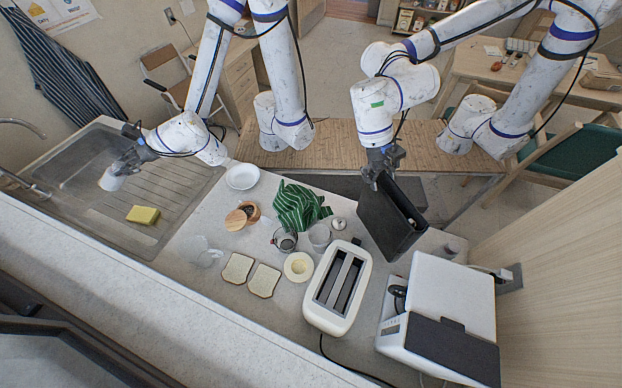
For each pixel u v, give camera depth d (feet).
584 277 1.517
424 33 2.240
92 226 3.299
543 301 1.749
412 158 4.449
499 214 6.599
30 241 2.644
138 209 3.365
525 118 3.167
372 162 2.373
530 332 1.768
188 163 3.993
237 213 3.182
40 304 2.105
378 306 2.711
